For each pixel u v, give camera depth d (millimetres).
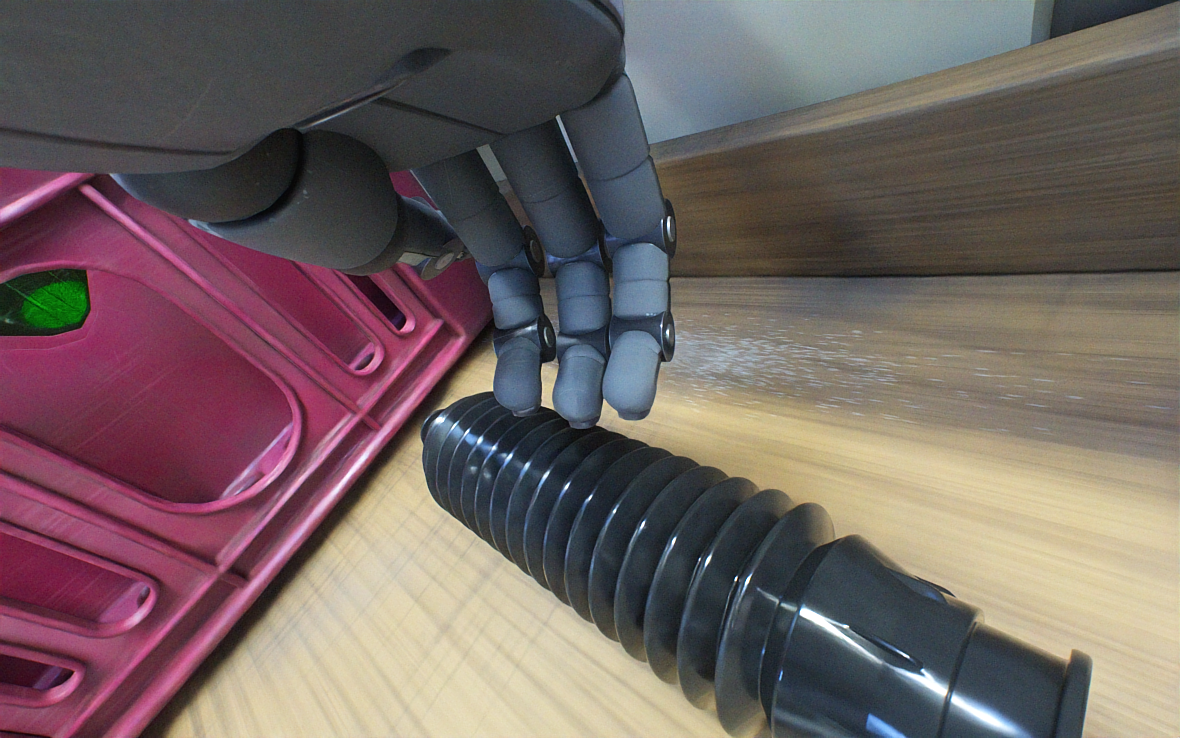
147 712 194
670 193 202
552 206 104
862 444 140
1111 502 107
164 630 196
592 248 114
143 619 194
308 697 178
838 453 142
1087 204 130
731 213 193
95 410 250
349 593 204
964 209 146
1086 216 132
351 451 246
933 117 133
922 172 144
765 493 102
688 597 90
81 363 245
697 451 167
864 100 147
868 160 150
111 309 250
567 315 117
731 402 173
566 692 135
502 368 113
